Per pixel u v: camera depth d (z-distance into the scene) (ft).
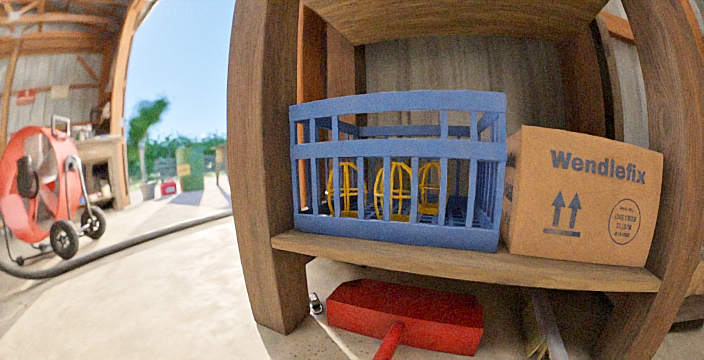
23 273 0.883
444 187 0.876
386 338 1.033
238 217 1.196
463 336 1.041
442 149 0.840
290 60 1.067
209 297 1.653
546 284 0.628
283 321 1.265
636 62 0.801
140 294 1.535
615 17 0.671
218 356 1.066
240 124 1.037
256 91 0.949
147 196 8.369
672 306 0.291
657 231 0.411
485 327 1.259
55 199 1.924
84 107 7.302
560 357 0.640
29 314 0.659
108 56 7.484
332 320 1.388
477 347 1.104
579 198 0.627
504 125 0.717
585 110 1.062
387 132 1.821
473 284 1.797
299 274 1.385
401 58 2.157
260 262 1.203
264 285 1.241
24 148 1.229
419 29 1.373
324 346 1.225
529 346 0.972
